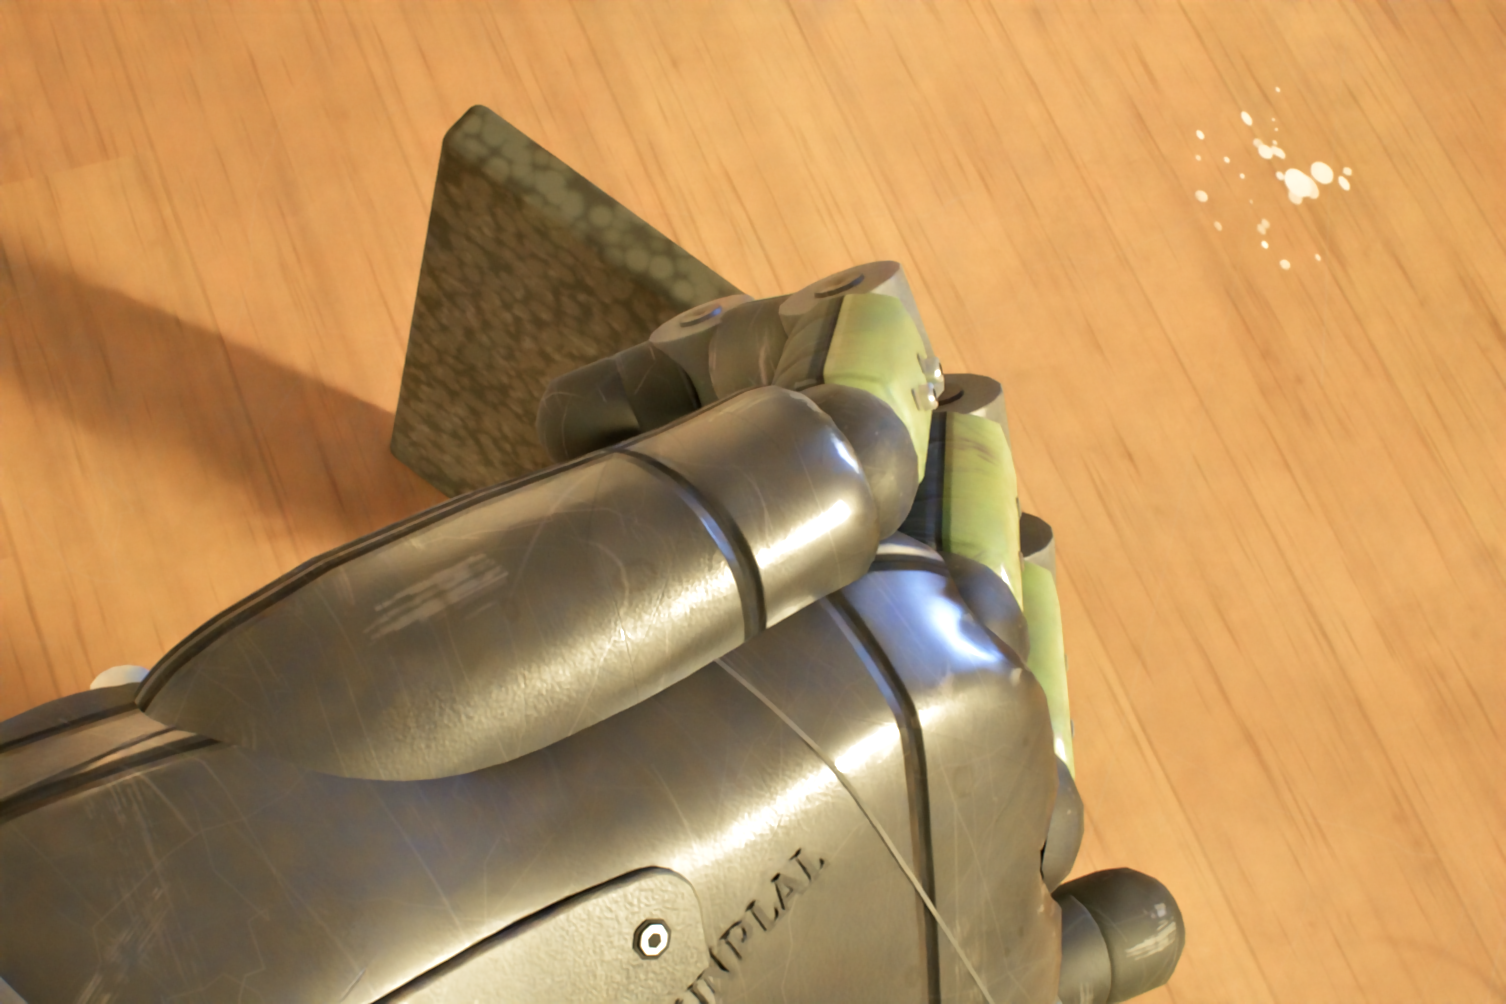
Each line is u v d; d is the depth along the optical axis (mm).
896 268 211
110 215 373
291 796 149
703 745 164
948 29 436
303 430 364
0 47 382
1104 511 395
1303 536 403
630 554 162
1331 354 424
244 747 150
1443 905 377
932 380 203
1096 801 370
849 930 172
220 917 143
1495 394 429
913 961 179
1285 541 402
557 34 412
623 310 284
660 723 163
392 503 362
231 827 146
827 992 173
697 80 416
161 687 154
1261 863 372
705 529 165
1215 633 390
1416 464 417
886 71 428
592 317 290
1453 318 435
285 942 144
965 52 435
